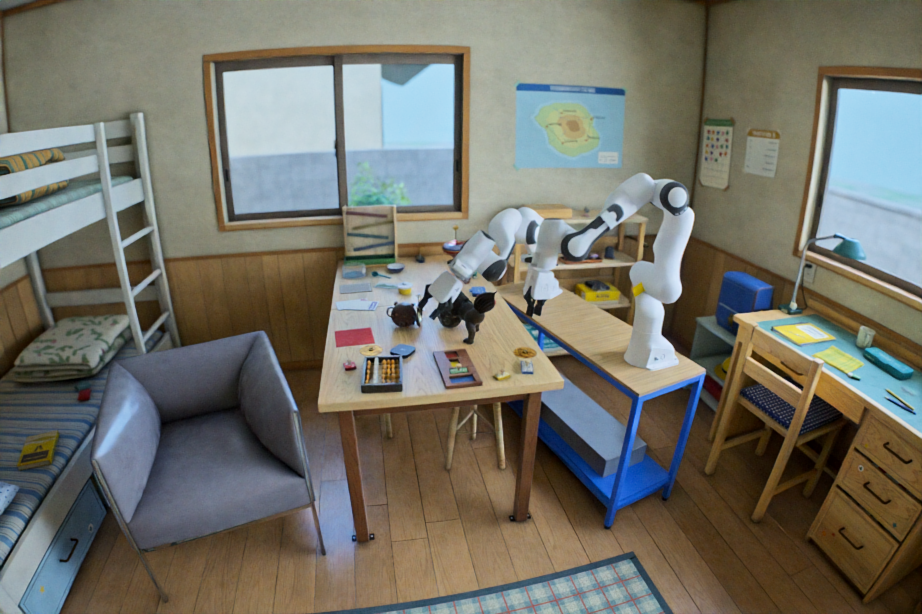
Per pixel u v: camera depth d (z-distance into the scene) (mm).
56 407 1839
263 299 2885
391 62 2572
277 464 1588
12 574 1045
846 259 2020
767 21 2237
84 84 2212
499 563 1705
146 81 2298
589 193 3043
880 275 1817
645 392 1603
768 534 1709
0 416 1706
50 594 1206
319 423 2554
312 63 2522
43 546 1250
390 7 2429
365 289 2413
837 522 1464
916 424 1198
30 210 1463
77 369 2044
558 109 2808
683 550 1699
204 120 2450
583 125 2871
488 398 1662
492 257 1742
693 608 1436
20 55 2039
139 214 2550
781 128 2299
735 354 2159
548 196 2999
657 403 2726
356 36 2454
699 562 1631
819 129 2037
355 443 1611
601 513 1934
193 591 1481
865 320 1856
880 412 1311
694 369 1735
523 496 1854
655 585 1556
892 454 1252
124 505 1255
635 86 2838
